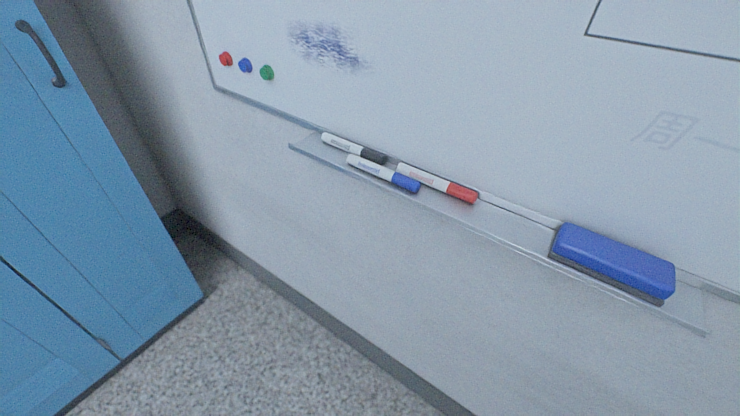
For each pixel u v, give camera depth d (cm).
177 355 113.2
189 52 74.3
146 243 93.9
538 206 43.8
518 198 44.9
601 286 36.7
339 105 54.7
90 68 103.8
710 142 30.2
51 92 64.2
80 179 74.1
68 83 65.7
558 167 39.5
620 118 33.2
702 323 34.2
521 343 63.1
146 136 122.0
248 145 81.9
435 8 37.6
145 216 90.4
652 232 37.4
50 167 68.8
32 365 81.8
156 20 74.9
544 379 65.1
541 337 59.0
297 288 117.9
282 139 71.9
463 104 42.0
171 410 100.8
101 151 75.3
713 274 36.1
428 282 69.7
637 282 35.4
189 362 111.6
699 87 28.6
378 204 65.0
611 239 38.8
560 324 54.7
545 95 36.0
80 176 73.9
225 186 104.7
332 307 108.6
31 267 73.2
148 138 121.9
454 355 80.1
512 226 44.1
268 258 118.2
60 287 79.8
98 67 105.4
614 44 30.3
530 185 42.8
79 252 80.2
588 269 38.0
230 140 85.9
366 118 52.9
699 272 36.8
